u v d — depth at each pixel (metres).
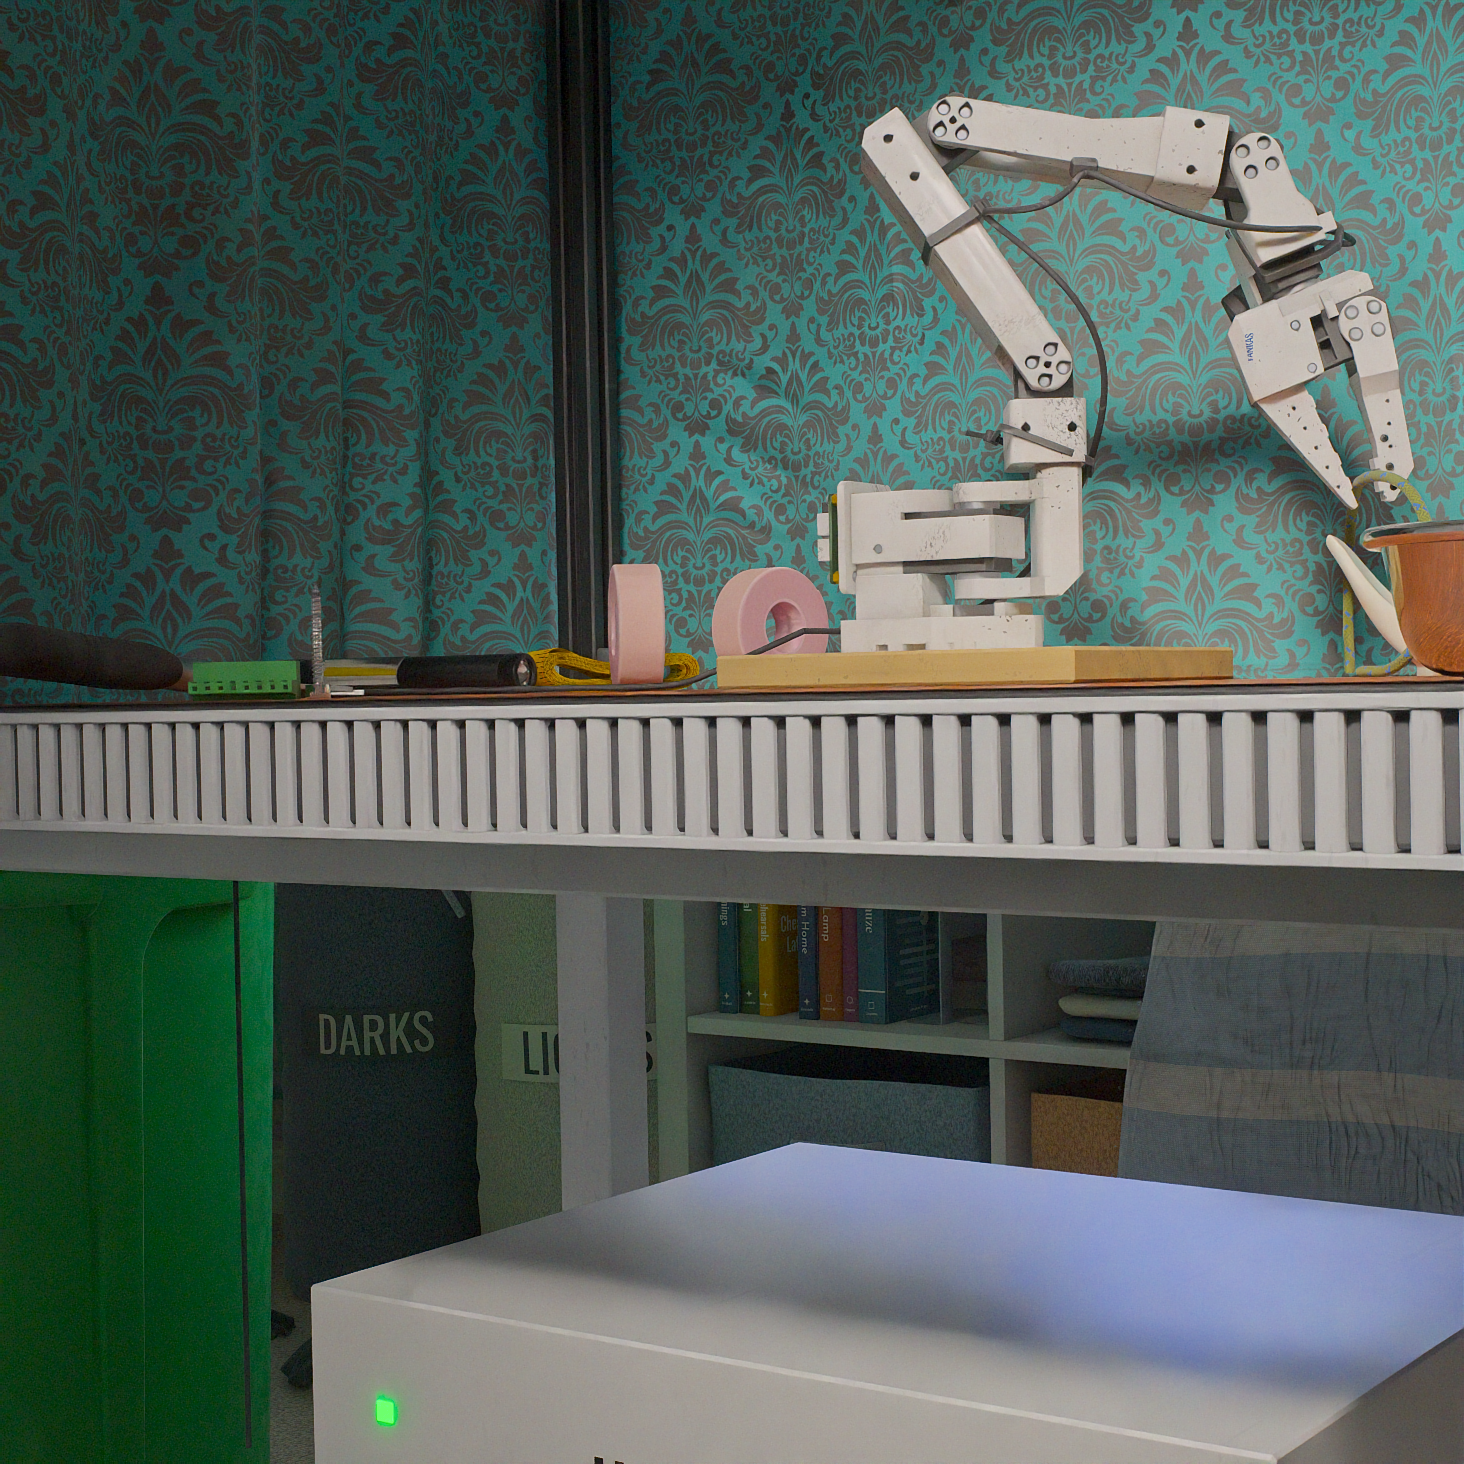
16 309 1.217
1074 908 0.705
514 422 1.529
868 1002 2.359
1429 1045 1.323
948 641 1.072
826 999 2.384
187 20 1.321
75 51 1.258
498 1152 2.640
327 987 2.781
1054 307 1.375
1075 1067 2.338
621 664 1.297
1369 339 1.077
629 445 1.562
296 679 0.960
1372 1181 1.338
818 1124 2.362
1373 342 1.077
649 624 1.293
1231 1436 0.787
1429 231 1.263
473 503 1.518
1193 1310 0.944
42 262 1.228
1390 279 1.285
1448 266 1.253
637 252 1.558
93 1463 1.811
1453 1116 1.310
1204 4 1.331
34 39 1.227
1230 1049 1.383
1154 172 1.080
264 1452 2.011
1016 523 1.106
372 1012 2.763
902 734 0.690
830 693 0.741
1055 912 0.709
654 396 1.554
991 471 1.394
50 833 0.969
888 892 0.742
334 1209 2.787
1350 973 1.359
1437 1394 0.885
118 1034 1.799
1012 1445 0.820
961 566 1.101
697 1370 0.897
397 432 1.450
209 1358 1.901
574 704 0.798
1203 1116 1.381
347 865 0.874
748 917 2.440
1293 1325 0.919
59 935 1.782
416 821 0.800
